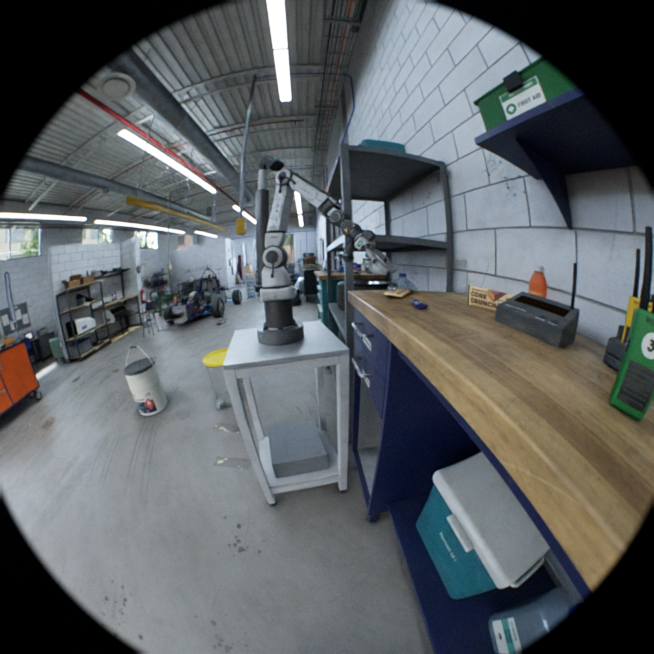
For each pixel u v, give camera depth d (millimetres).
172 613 216
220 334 3577
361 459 1016
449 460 654
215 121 2731
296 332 775
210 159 3501
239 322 4295
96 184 2092
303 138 4442
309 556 628
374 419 1026
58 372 1947
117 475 783
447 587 305
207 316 5131
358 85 1507
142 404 1392
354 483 1020
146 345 3214
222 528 707
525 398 152
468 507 364
